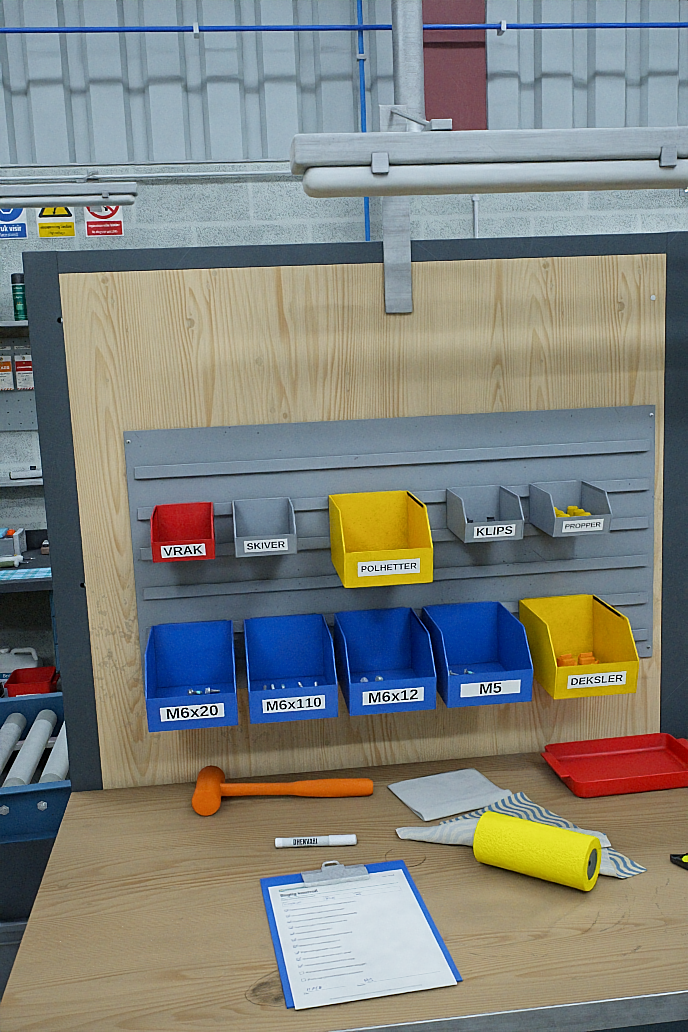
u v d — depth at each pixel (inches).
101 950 55.86
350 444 74.15
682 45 183.22
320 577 75.20
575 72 181.82
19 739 101.53
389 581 67.21
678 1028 53.04
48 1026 49.73
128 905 60.28
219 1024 49.36
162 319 71.39
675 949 53.81
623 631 72.03
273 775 77.63
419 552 66.70
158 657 74.58
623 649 72.23
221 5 171.67
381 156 55.68
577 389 75.71
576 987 51.02
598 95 181.41
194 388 72.44
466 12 172.20
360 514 74.56
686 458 77.54
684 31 182.85
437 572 76.18
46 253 69.71
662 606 79.33
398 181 56.38
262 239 174.40
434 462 74.77
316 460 73.72
